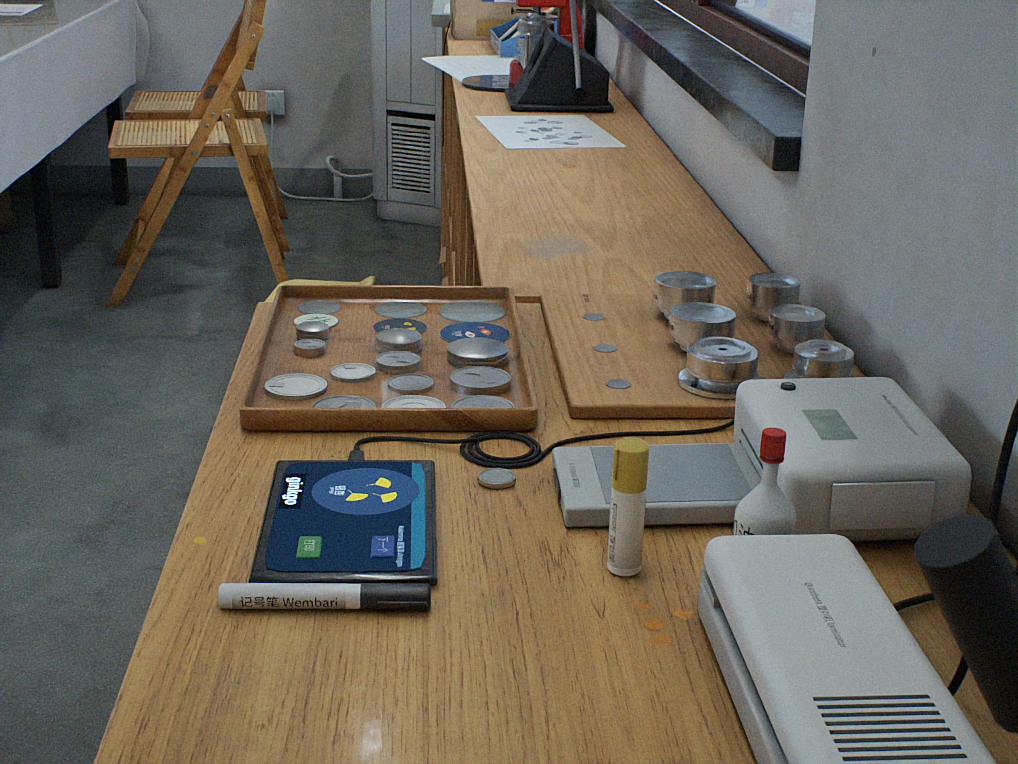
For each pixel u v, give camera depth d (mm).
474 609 884
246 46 3783
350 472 1050
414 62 4722
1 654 2263
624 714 780
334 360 1293
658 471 1041
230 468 1075
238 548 953
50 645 2291
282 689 795
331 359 1295
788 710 687
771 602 779
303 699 786
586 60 2622
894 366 1241
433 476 1051
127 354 3601
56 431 3121
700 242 1778
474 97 2781
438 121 4755
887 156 1261
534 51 2752
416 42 4694
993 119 1028
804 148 1533
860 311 1337
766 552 836
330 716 772
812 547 843
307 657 827
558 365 1282
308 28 5050
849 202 1372
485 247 1730
